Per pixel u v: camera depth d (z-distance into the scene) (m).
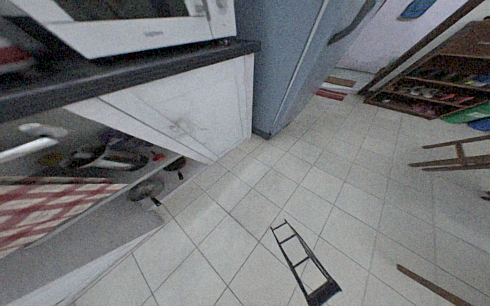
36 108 0.153
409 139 1.073
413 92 1.177
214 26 0.284
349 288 0.511
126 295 0.508
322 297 0.309
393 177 0.839
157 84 0.248
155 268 0.560
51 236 0.335
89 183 0.264
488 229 0.638
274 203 0.739
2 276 0.257
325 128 1.188
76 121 0.431
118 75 0.184
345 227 0.653
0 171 0.388
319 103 1.498
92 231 0.429
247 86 0.481
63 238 0.367
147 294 0.509
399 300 0.489
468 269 0.543
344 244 0.606
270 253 0.588
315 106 1.454
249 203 0.741
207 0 0.242
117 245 0.439
